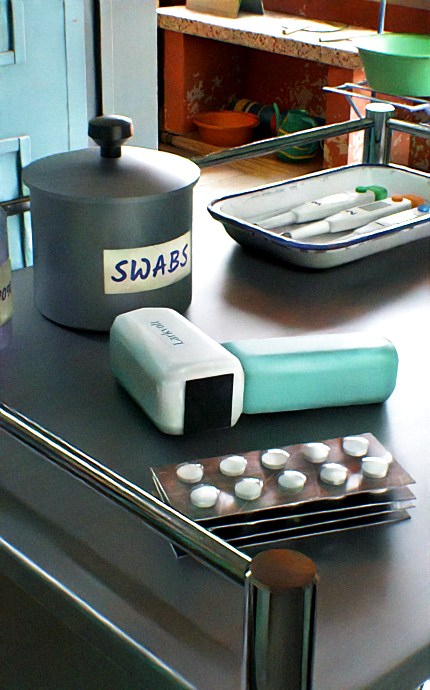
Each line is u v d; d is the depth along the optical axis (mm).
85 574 442
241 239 766
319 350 554
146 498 398
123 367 563
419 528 475
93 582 438
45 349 624
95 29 2041
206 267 740
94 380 591
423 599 433
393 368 563
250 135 4304
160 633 412
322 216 816
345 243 717
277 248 739
